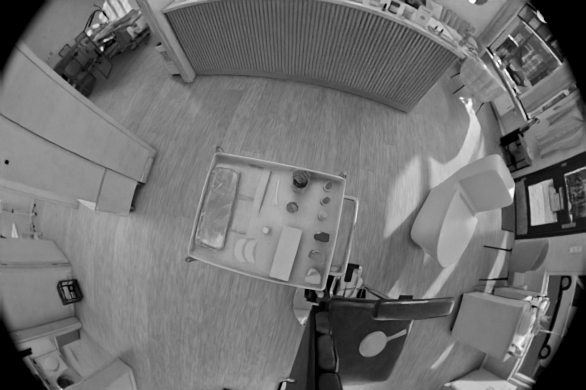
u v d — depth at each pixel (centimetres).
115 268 116.7
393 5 59.0
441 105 156.1
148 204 130.1
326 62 123.1
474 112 159.3
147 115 149.7
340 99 150.7
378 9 65.0
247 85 153.9
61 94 35.2
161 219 127.7
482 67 96.9
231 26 97.9
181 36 103.5
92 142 69.9
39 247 78.8
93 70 190.9
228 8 80.8
